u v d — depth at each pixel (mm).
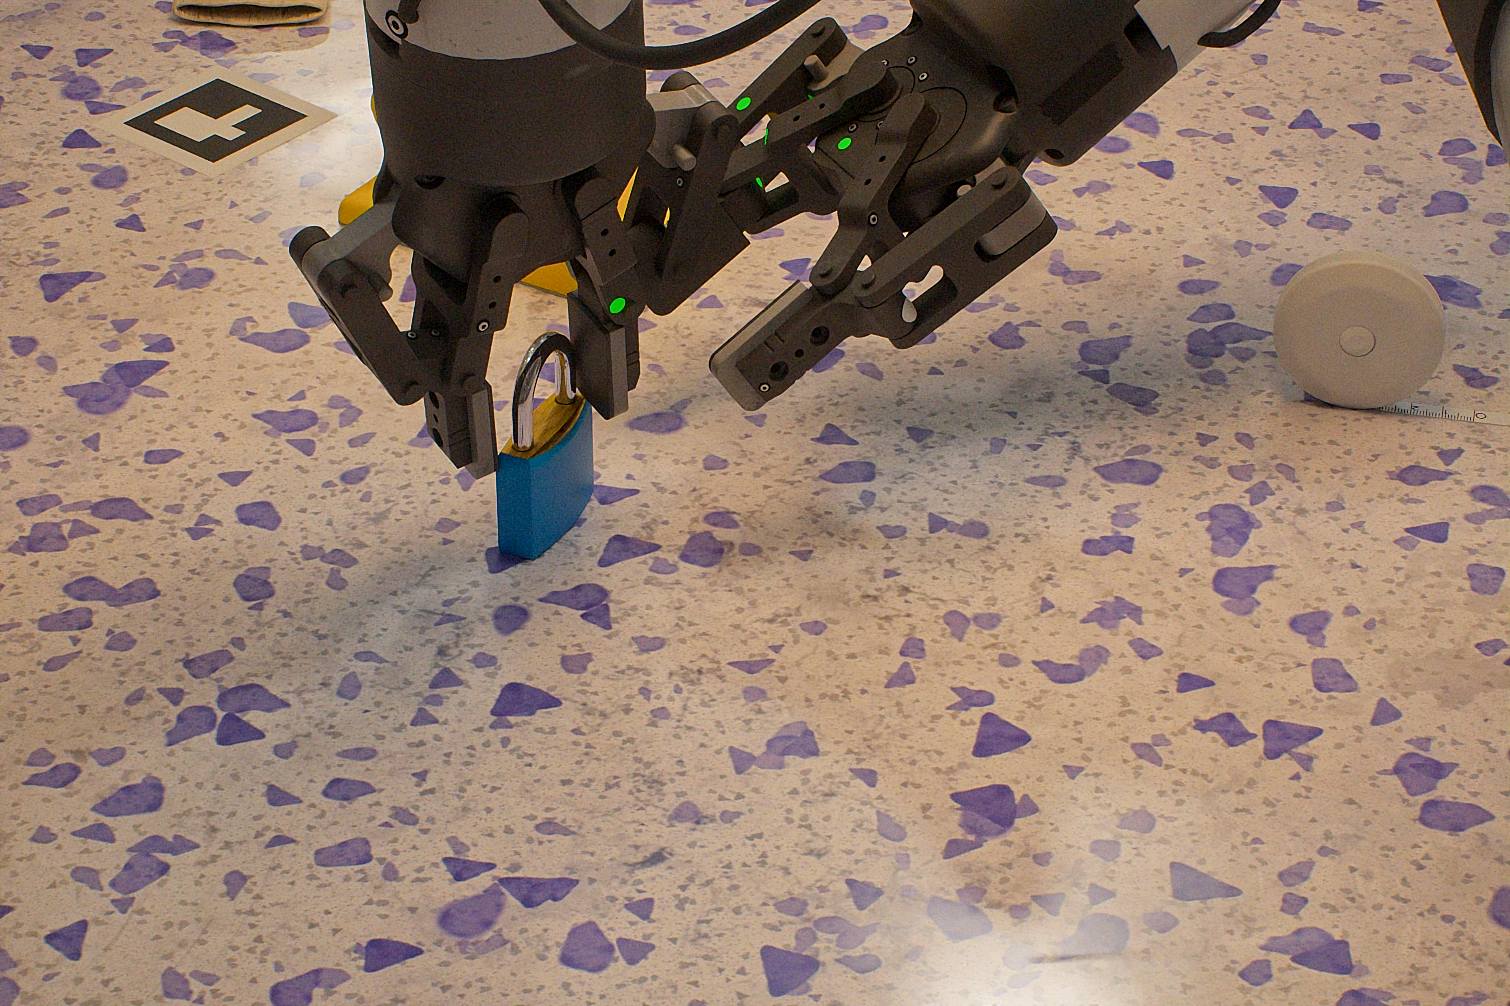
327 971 929
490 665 1042
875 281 1044
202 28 1389
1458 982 929
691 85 1039
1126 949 938
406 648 1048
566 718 1020
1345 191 1285
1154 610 1067
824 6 1409
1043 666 1043
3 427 1147
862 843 974
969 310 1213
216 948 936
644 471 1128
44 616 1060
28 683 1033
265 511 1108
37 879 959
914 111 1073
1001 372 1180
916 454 1138
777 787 995
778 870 965
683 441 1143
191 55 1369
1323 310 1142
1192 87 1353
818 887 959
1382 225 1265
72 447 1138
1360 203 1278
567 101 954
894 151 1070
